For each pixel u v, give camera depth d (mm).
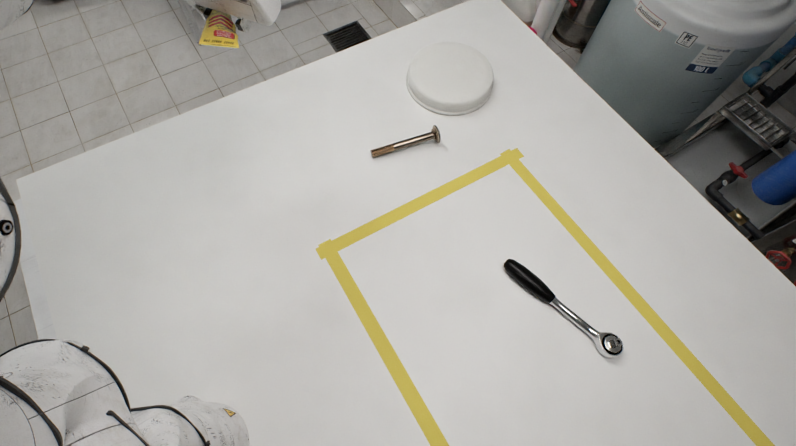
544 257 858
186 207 887
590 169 953
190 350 762
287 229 871
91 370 410
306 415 721
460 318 799
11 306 1511
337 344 773
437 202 907
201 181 915
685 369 769
